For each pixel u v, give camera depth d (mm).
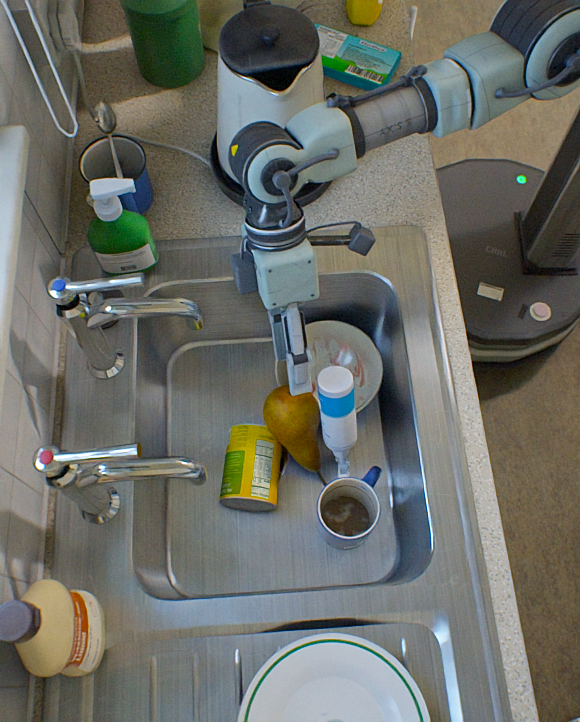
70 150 1022
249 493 916
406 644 765
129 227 867
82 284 718
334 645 748
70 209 996
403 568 918
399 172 1019
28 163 845
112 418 867
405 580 810
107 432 859
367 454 1014
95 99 1079
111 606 778
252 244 740
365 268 951
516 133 2202
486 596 778
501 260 1714
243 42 820
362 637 769
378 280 957
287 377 1037
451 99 698
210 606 777
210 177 1017
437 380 885
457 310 927
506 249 1726
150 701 743
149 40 1005
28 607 575
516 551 1687
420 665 758
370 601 778
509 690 744
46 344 868
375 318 1027
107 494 795
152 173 1021
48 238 903
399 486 958
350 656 745
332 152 683
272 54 814
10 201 720
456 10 2421
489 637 761
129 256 902
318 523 912
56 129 969
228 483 932
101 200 827
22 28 828
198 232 979
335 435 913
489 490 830
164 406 1032
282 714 732
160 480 967
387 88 705
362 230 772
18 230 721
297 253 727
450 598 779
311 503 985
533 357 1783
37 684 749
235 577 946
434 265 955
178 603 779
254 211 718
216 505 985
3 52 785
